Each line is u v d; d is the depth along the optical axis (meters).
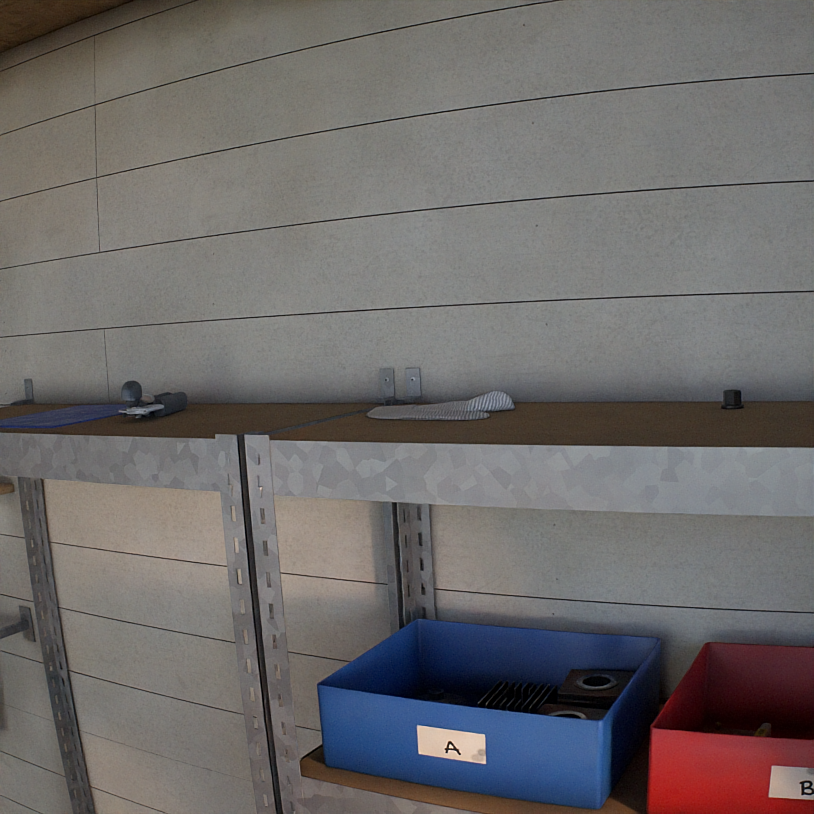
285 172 1.594
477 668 1.446
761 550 1.282
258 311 1.652
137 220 1.768
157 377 1.782
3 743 2.210
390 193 1.503
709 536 1.318
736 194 1.245
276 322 1.635
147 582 1.861
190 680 1.838
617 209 1.332
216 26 1.633
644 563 1.370
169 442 1.257
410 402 1.517
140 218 1.763
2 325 1.999
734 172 1.243
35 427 1.477
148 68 1.720
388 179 1.502
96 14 1.793
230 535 1.221
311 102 1.555
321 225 1.571
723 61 1.227
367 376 1.560
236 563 1.221
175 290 1.738
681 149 1.275
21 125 1.912
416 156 1.474
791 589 1.265
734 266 1.260
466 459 1.050
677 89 1.265
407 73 1.464
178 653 1.844
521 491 1.023
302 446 1.153
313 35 1.538
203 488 1.237
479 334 1.458
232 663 1.776
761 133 1.216
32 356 1.957
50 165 1.875
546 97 1.363
